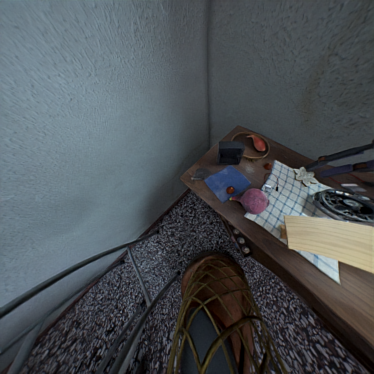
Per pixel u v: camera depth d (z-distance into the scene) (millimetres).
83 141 252
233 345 439
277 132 385
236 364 410
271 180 300
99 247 570
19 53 166
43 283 244
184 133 572
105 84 219
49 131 204
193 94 438
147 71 260
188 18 262
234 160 361
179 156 671
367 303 163
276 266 258
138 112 327
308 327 540
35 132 197
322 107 250
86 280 686
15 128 188
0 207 235
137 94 284
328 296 166
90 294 786
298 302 571
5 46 162
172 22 243
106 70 209
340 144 273
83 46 184
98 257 347
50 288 495
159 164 580
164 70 288
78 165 274
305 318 550
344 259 145
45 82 180
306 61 228
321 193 216
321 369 508
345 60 212
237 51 286
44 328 705
